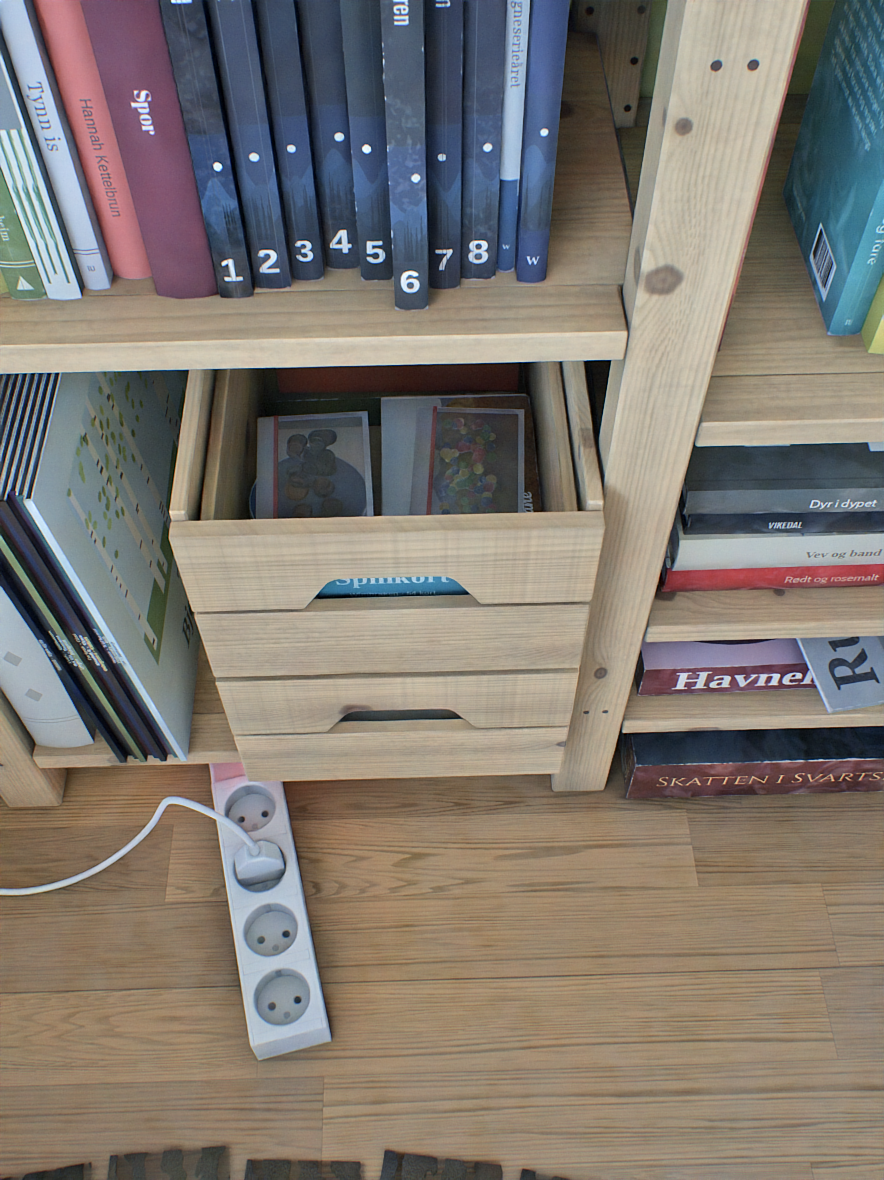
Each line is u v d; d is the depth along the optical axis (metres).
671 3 0.440
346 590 0.688
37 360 0.546
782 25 0.422
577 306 0.553
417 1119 0.807
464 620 0.690
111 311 0.552
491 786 0.955
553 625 0.698
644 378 0.567
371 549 0.630
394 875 0.910
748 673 0.841
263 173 0.508
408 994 0.857
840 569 0.751
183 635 0.889
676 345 0.550
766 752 0.897
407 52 0.446
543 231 0.538
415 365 0.809
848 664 0.815
